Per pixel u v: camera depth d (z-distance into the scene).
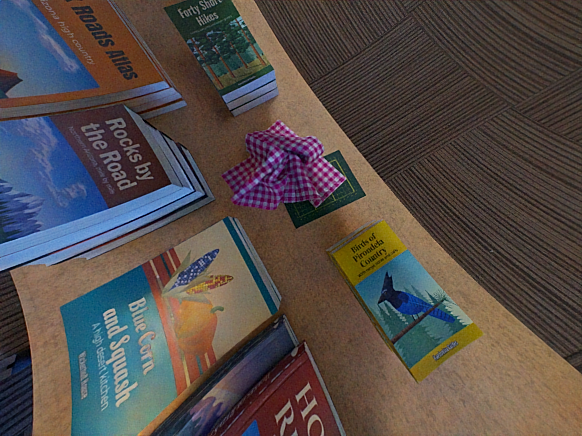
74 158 0.208
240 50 0.314
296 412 0.191
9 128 0.214
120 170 0.206
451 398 0.240
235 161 0.316
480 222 0.514
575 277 0.486
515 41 0.649
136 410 0.201
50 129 0.216
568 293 0.478
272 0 0.709
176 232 0.283
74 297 0.264
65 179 0.203
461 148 0.570
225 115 0.339
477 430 0.236
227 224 0.244
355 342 0.248
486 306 0.263
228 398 0.210
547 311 0.468
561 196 0.532
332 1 0.709
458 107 0.605
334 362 0.243
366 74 0.643
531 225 0.513
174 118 0.335
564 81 0.610
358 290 0.215
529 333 0.258
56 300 0.264
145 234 0.282
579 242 0.505
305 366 0.198
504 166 0.554
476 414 0.239
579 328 0.463
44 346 0.254
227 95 0.297
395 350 0.205
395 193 0.534
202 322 0.215
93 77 0.295
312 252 0.276
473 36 0.661
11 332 0.457
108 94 0.291
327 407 0.192
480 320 0.259
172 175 0.216
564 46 0.635
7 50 0.298
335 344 0.247
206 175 0.308
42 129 0.215
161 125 0.331
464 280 0.270
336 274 0.268
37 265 0.274
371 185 0.305
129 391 0.204
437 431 0.234
